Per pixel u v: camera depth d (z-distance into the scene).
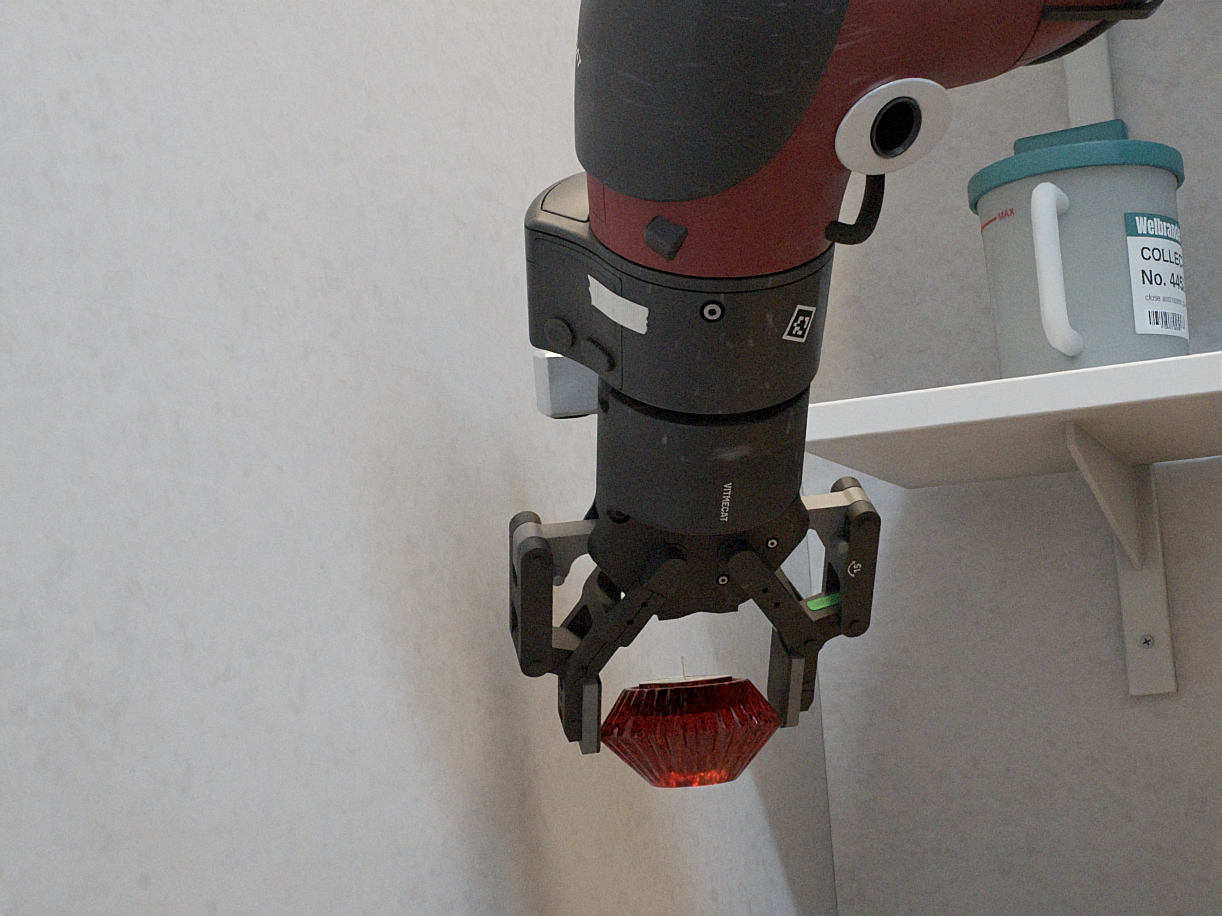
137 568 0.527
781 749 1.060
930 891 1.103
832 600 0.723
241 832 0.560
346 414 0.646
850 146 0.576
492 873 0.709
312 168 0.644
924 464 0.997
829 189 0.586
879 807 1.120
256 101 0.615
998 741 1.096
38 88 0.511
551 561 0.669
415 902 0.652
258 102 0.616
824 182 0.582
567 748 0.786
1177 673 1.061
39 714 0.482
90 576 0.507
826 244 0.604
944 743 1.108
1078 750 1.078
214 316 0.578
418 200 0.716
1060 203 0.924
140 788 0.517
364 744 0.632
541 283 0.637
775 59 0.543
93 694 0.503
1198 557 1.063
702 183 0.564
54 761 0.485
